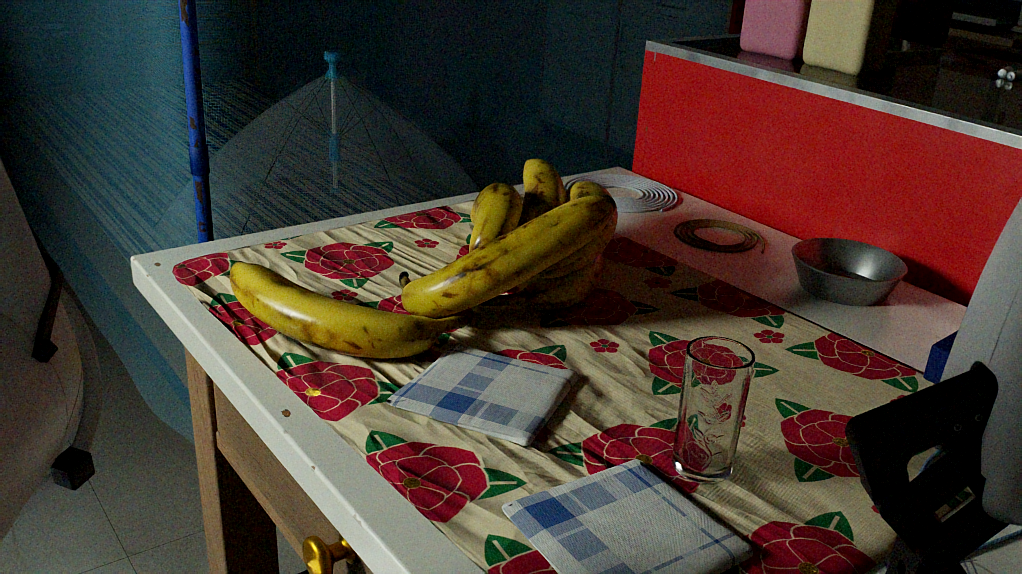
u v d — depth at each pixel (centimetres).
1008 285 26.2
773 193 97.6
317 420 58.4
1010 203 77.5
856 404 63.6
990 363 26.7
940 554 28.2
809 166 93.2
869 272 84.1
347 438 56.7
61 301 37.8
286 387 61.8
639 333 71.6
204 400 81.2
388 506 51.0
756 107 97.0
